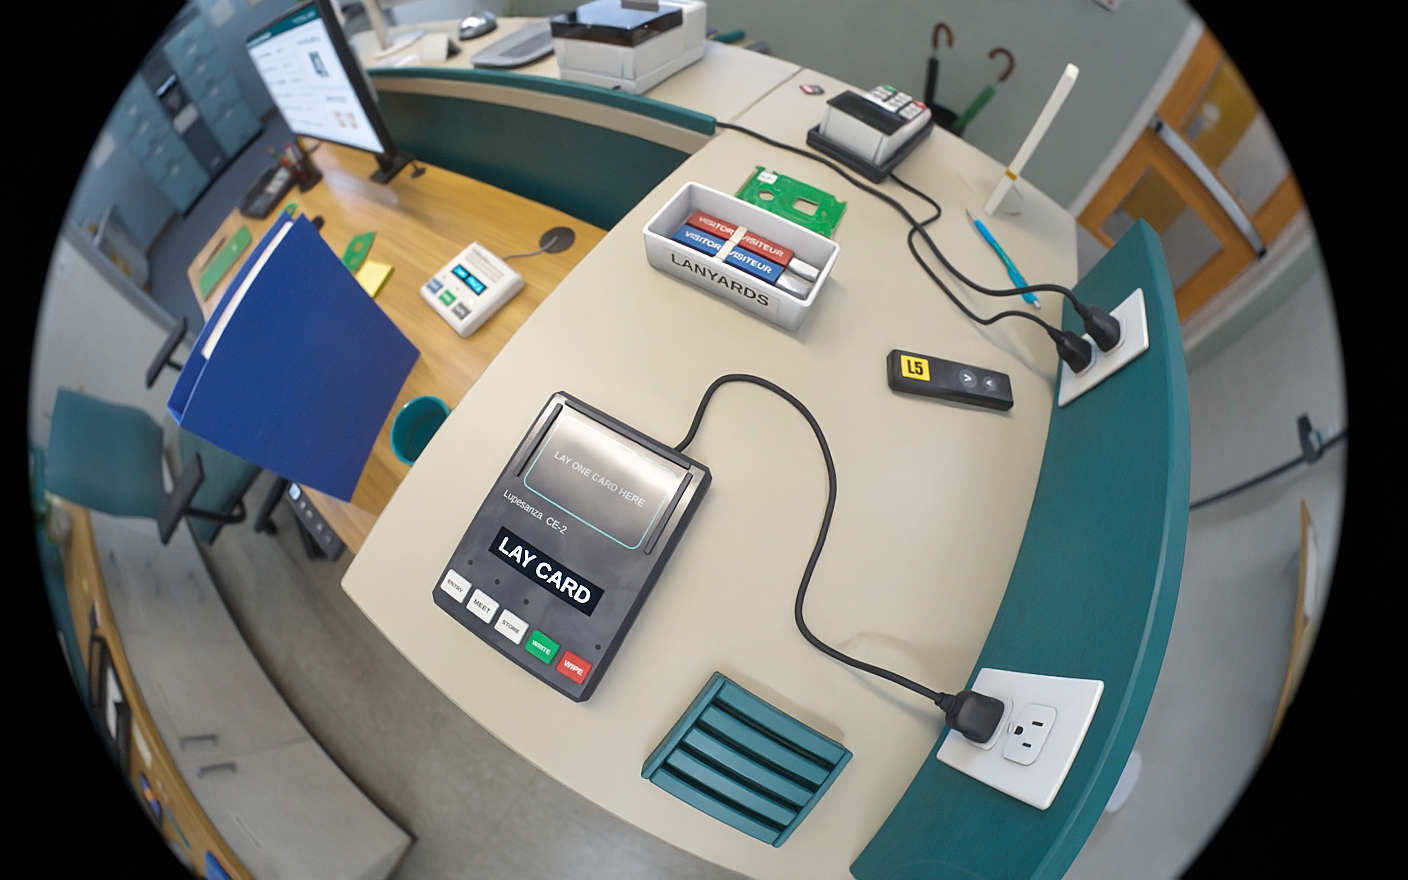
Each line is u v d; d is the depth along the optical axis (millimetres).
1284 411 568
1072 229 422
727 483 299
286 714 836
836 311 348
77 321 482
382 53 600
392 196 709
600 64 423
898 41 1200
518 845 882
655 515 265
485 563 252
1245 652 475
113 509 392
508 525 261
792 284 342
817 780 213
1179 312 1229
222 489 719
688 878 866
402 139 750
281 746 702
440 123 641
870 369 331
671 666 259
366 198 714
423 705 1021
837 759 218
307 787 650
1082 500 228
